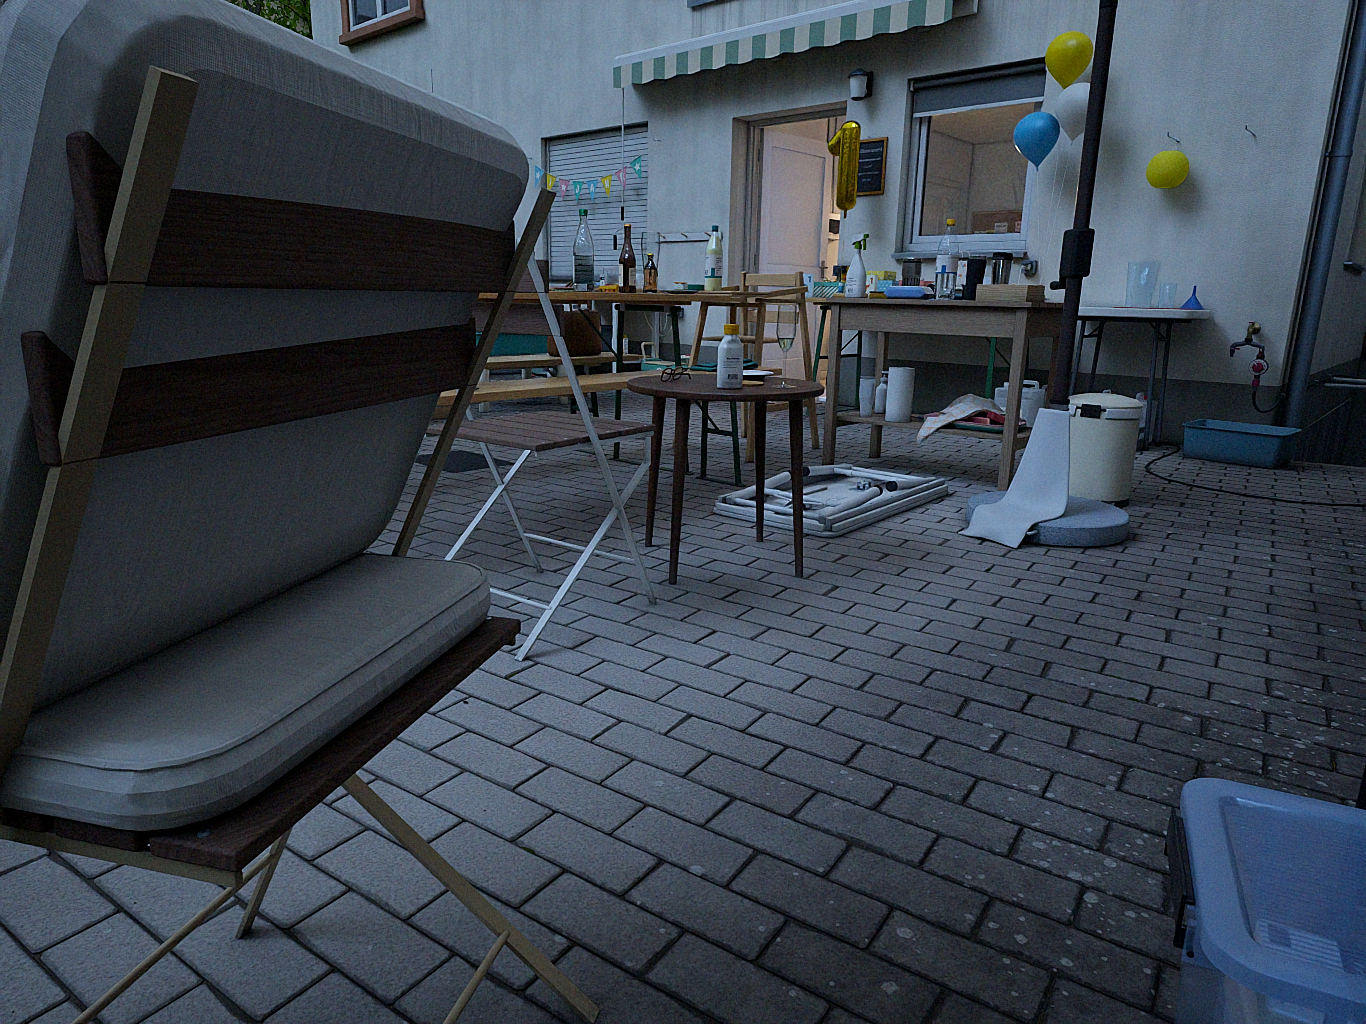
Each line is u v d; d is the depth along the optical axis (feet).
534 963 3.007
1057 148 16.500
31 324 1.299
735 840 4.046
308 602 2.343
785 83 20.221
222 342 1.628
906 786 4.528
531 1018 3.018
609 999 3.108
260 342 1.730
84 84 1.183
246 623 2.189
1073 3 15.912
